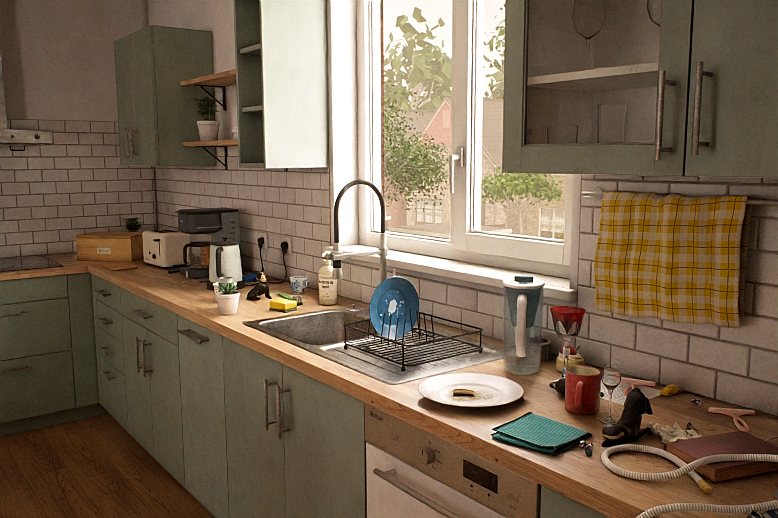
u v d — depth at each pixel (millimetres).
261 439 2393
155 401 3262
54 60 4292
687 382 1772
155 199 4752
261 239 3518
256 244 3625
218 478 2731
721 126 1305
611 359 1948
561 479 1327
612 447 1416
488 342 2272
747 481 1294
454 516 1548
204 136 3680
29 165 4268
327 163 3004
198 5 3943
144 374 3232
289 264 3360
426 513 1697
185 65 3760
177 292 3142
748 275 1627
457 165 2514
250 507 2515
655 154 1369
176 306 2884
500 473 1476
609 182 1903
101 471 3424
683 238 1672
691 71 1342
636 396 1483
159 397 3211
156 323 3153
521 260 2355
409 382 1871
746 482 1290
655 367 1841
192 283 3367
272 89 2812
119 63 4060
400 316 2271
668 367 1811
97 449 3684
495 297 2284
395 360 2013
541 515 1399
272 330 2432
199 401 2819
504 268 2530
